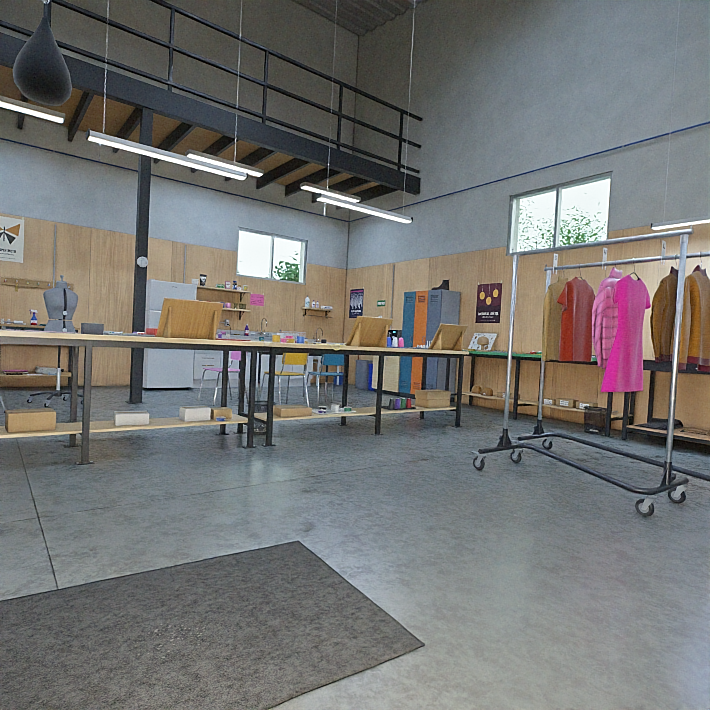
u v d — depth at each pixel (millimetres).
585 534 2428
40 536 2078
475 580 1887
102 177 7512
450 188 8148
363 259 9981
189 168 8304
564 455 4270
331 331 10262
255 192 9060
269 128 6878
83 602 1583
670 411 2828
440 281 8262
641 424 5220
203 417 3834
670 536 2461
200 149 7798
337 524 2389
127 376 7878
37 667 1271
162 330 3578
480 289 7590
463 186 7926
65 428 3270
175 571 1820
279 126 9282
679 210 5445
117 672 1268
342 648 1416
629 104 5897
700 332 3260
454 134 8105
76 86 5483
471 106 7832
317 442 4275
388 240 9374
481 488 3132
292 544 2113
